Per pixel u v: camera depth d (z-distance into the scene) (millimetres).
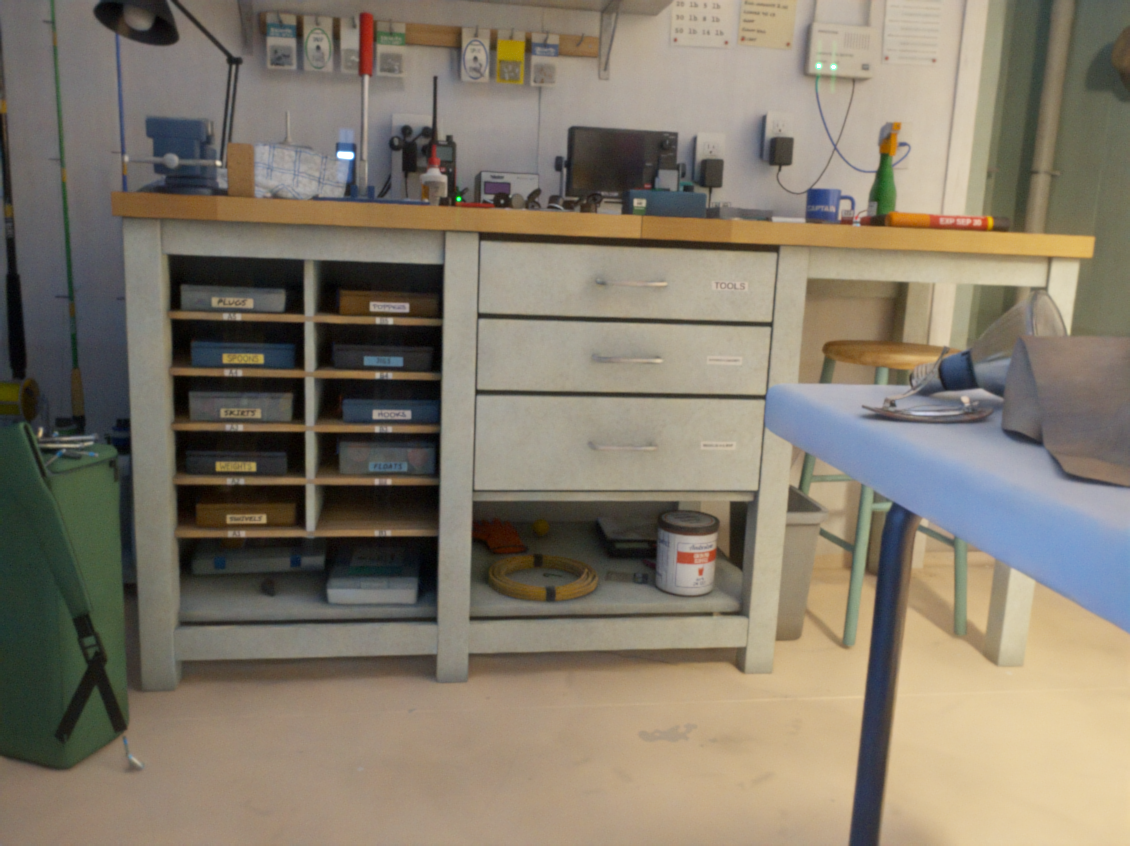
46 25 2116
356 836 1390
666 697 1854
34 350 2238
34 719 1509
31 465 1395
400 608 1872
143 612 1759
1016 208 4760
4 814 1406
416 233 1714
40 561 1452
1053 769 1652
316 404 1812
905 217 1860
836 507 2617
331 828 1406
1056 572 462
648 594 1999
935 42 2414
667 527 1981
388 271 2070
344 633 1825
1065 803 1551
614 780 1562
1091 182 4235
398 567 1963
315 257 1696
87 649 1519
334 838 1383
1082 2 4307
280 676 1873
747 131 2389
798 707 1836
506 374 1778
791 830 1448
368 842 1377
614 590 2014
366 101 1845
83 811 1421
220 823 1407
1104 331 4144
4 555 1471
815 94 2396
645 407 1829
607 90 2320
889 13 2383
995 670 2037
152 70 2164
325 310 1851
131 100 2169
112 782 1497
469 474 1801
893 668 761
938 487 566
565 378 1796
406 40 2216
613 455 1838
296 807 1453
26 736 1521
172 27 1847
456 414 1776
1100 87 4187
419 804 1474
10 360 2096
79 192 2189
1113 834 1473
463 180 2309
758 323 1955
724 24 2329
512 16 2256
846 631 2097
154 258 1647
